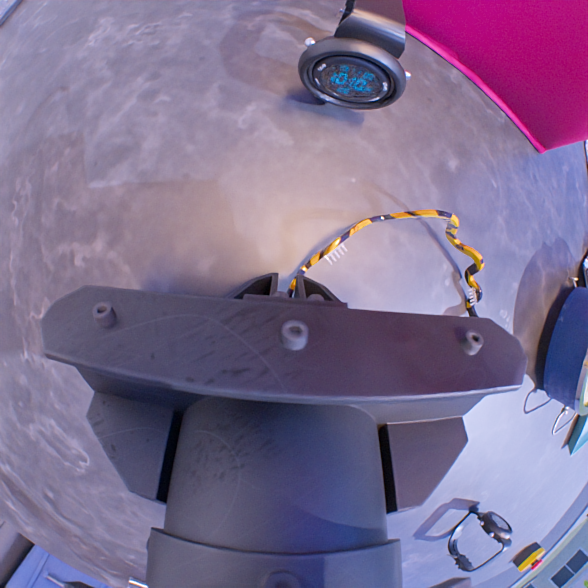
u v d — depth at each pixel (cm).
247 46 12.7
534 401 19.3
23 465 13.6
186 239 13.9
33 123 11.0
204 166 13.5
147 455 5.7
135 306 5.2
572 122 10.2
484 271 16.4
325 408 5.8
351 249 15.1
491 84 13.7
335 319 5.5
